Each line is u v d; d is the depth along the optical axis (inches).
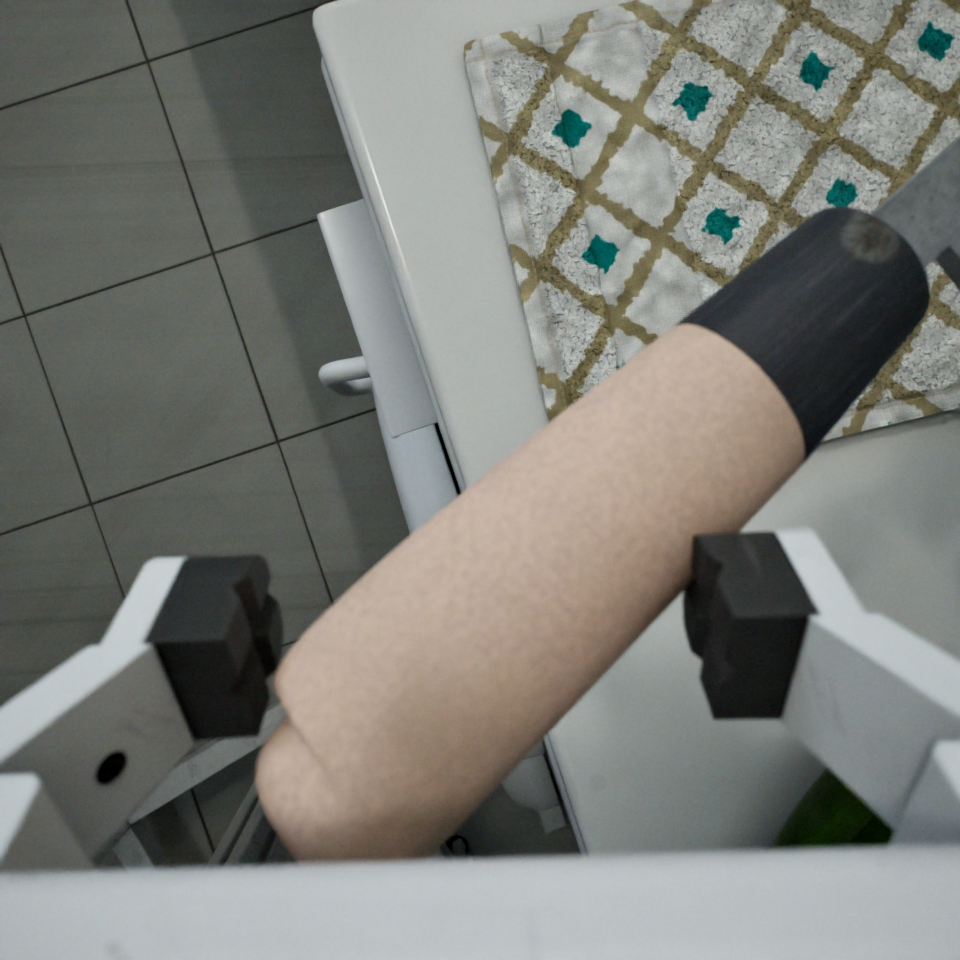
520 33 11.39
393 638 3.42
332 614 3.62
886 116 11.60
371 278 14.83
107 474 44.60
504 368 11.70
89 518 44.65
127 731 3.25
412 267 11.61
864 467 11.93
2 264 44.03
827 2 11.51
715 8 11.46
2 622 44.69
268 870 2.09
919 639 2.99
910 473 11.95
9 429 44.34
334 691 3.35
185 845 45.46
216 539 44.94
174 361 44.50
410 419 14.94
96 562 44.75
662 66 11.47
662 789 12.00
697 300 11.59
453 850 44.10
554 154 11.46
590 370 11.58
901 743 2.93
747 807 12.05
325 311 44.68
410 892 1.98
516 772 21.02
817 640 3.15
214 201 44.27
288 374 44.74
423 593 3.50
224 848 23.20
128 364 44.42
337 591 45.24
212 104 44.08
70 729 2.99
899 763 2.97
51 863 2.69
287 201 44.40
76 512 44.61
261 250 44.44
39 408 44.35
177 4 43.84
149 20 43.82
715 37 11.48
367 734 3.28
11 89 43.71
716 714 3.55
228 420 44.71
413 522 20.03
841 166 11.60
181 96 44.01
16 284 44.08
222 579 3.61
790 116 11.55
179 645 3.29
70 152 43.93
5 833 2.50
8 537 44.54
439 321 11.65
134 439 44.58
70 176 43.97
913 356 11.71
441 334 11.66
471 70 11.38
